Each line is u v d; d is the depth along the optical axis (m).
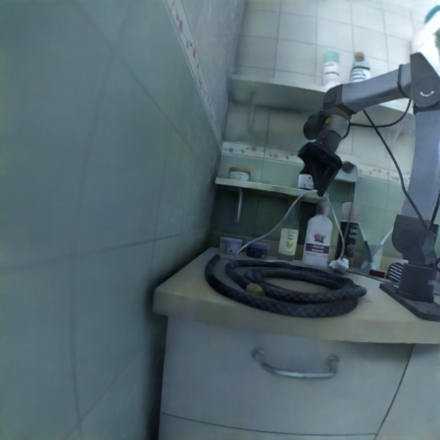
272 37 0.744
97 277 0.173
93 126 0.140
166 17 0.196
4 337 0.086
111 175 0.174
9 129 0.080
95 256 0.167
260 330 0.268
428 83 0.298
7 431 0.078
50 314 0.121
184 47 0.264
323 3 0.721
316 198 0.627
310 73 0.733
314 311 0.246
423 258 0.306
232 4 0.504
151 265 0.291
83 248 0.151
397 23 0.691
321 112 0.561
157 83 0.218
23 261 0.100
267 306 0.253
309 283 0.424
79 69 0.113
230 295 0.279
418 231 0.320
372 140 0.716
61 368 0.130
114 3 0.120
